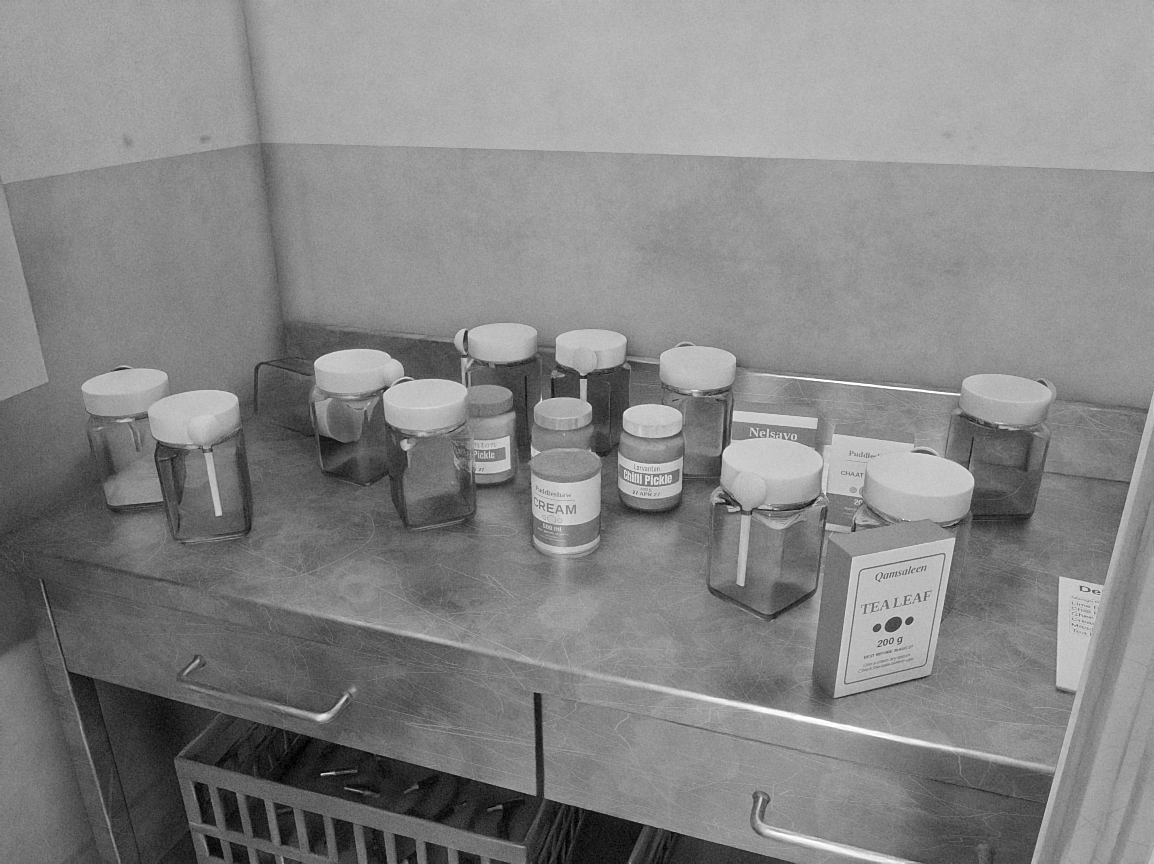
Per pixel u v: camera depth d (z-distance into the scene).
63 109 1.161
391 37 1.381
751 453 0.939
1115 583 0.226
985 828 0.812
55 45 1.137
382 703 1.007
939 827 0.827
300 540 1.111
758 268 1.326
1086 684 0.241
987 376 1.148
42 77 1.126
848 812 0.855
